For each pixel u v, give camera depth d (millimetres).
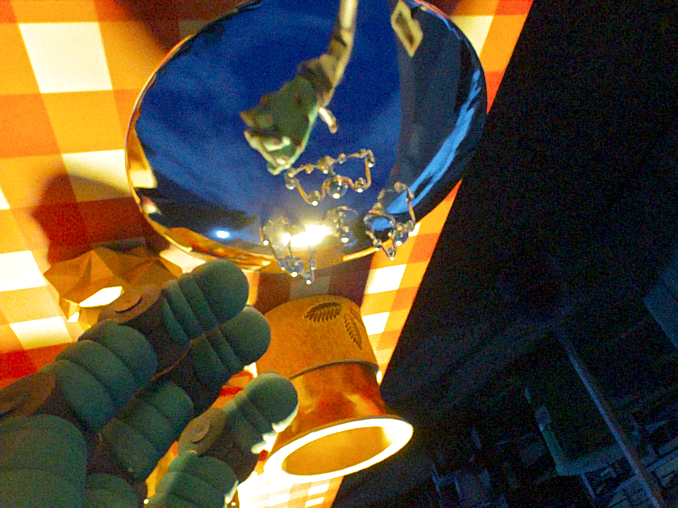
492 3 244
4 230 265
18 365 351
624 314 3084
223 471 128
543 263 2189
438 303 2368
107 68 218
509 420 4057
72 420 98
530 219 2067
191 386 128
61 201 262
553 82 1559
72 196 261
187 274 120
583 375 2025
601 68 1571
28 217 263
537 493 3535
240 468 133
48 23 199
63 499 80
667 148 1832
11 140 230
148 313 111
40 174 247
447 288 2298
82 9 199
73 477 86
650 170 1909
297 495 756
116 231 286
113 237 289
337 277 376
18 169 242
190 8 209
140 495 115
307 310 375
